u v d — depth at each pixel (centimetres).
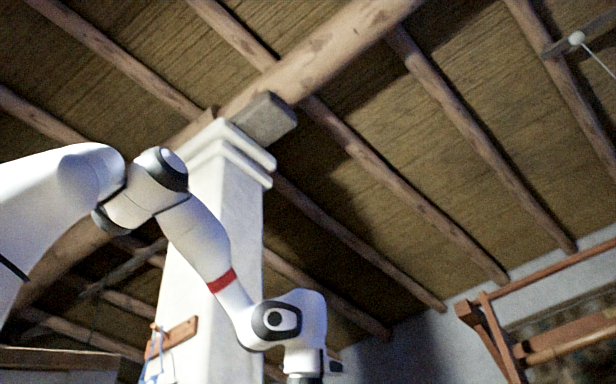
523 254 428.4
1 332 441.9
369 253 395.2
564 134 343.7
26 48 274.0
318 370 108.8
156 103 302.6
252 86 268.1
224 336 178.2
